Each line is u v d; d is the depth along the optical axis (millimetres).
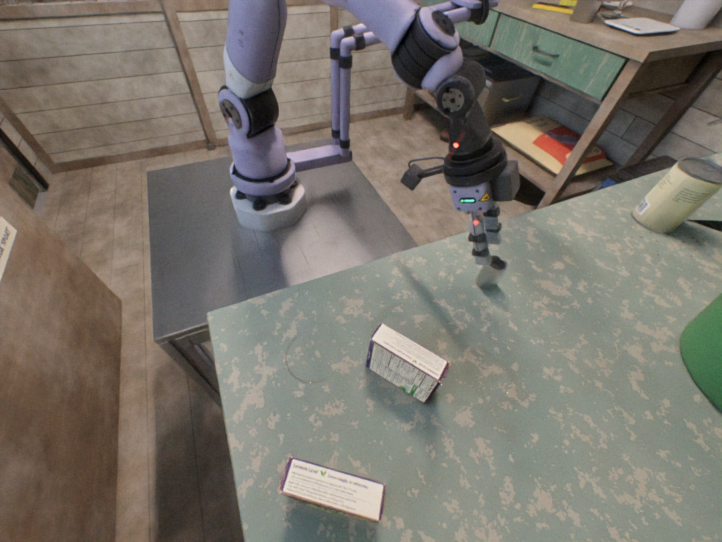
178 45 1730
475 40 1707
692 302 478
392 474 326
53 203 1784
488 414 366
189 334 494
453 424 358
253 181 554
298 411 362
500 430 356
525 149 1787
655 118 1583
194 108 2018
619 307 468
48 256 939
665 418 370
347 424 355
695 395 388
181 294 519
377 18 293
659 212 558
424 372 321
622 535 301
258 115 481
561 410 372
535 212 604
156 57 1765
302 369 394
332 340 420
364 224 641
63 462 754
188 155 2140
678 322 455
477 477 326
